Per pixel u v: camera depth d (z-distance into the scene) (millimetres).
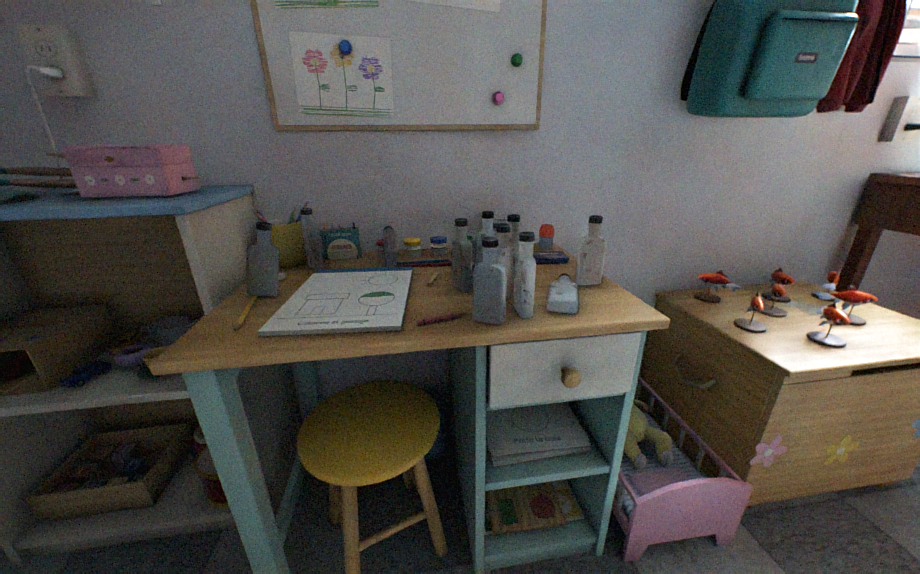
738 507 756
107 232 806
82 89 694
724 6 748
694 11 840
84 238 803
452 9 755
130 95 735
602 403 704
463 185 903
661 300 1056
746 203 1047
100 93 726
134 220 806
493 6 764
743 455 819
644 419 932
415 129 829
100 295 852
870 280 1229
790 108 803
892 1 817
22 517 778
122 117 746
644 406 964
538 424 765
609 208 986
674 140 945
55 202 583
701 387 893
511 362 544
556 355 552
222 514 814
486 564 752
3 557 795
